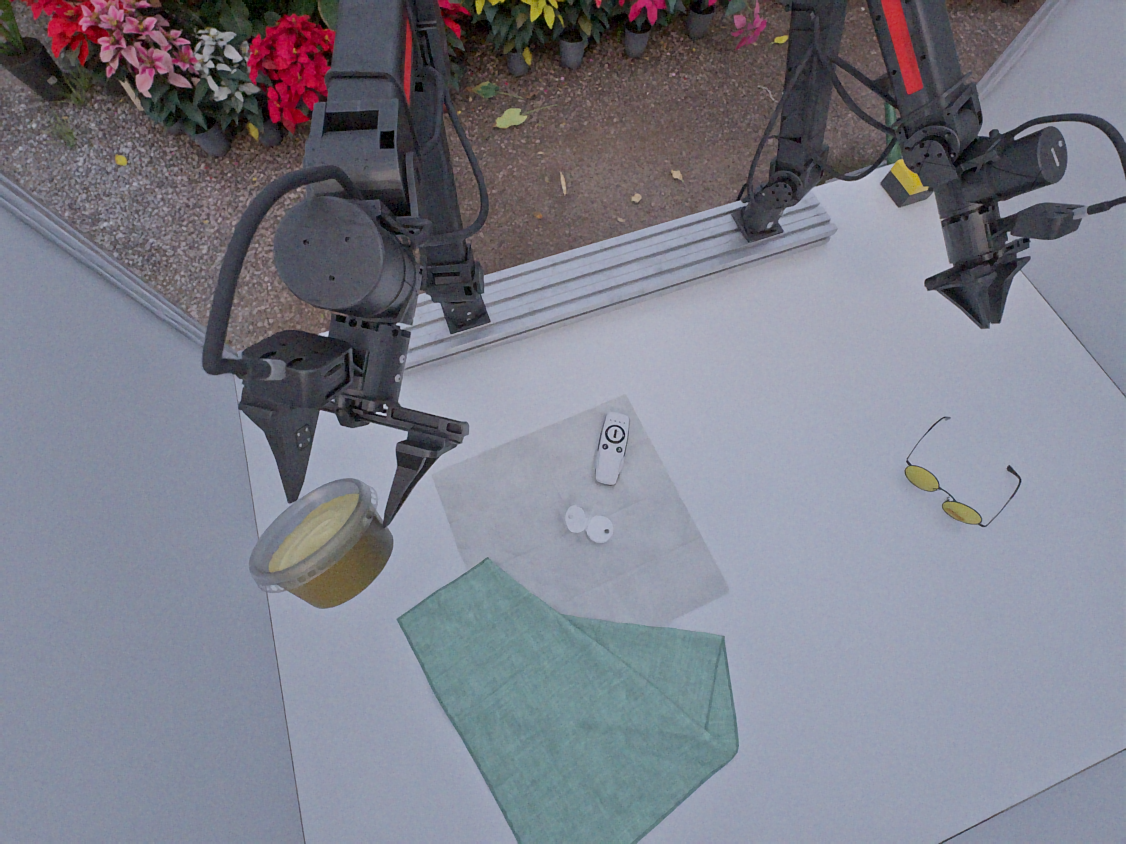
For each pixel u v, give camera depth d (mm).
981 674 650
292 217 262
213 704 514
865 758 616
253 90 1889
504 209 2071
